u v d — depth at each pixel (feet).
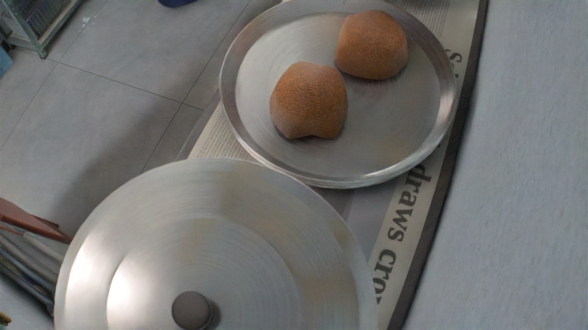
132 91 6.996
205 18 7.632
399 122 1.655
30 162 6.511
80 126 6.757
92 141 6.612
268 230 1.108
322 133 1.590
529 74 0.870
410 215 1.539
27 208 6.138
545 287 0.454
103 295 1.043
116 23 7.772
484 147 1.173
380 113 1.676
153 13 7.803
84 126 6.751
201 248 1.088
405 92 1.714
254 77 1.778
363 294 1.025
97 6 8.068
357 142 1.626
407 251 1.482
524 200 0.665
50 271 2.901
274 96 1.580
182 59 7.227
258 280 1.047
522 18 1.082
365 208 1.560
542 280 0.472
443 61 1.719
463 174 1.386
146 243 1.099
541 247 0.518
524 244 0.591
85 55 7.463
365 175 1.563
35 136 6.735
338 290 1.032
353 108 1.691
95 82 7.148
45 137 6.710
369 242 1.505
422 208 1.548
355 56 1.661
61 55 7.530
